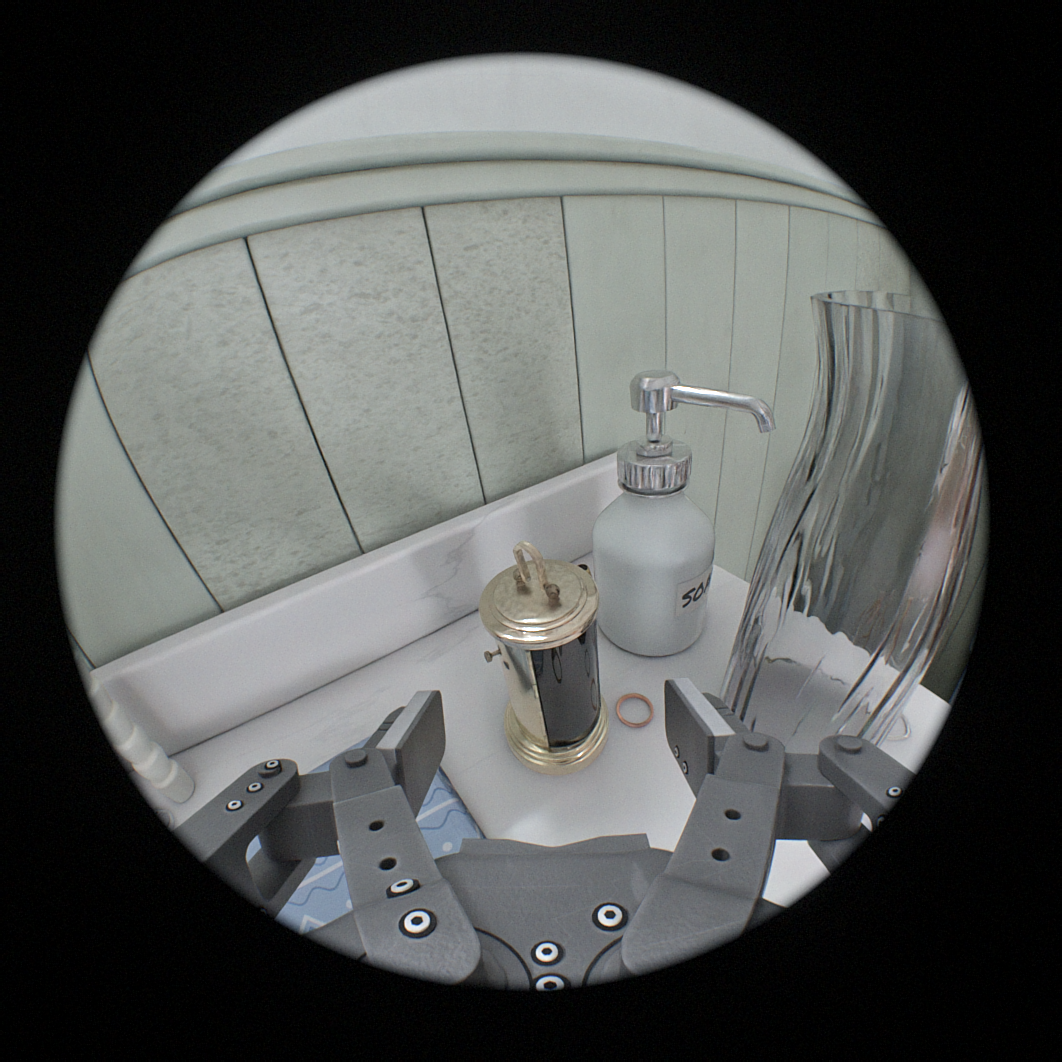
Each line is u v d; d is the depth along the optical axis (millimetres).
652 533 214
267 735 239
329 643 257
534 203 238
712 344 368
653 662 250
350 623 259
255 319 192
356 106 179
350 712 249
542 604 165
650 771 194
